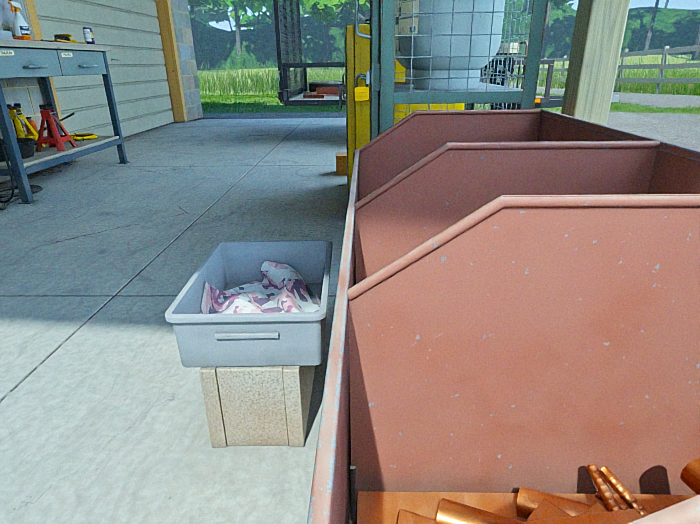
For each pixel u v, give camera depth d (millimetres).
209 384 920
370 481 590
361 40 2048
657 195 440
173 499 868
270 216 2472
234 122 6497
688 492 585
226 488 889
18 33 3295
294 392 926
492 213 447
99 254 2001
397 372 525
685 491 584
